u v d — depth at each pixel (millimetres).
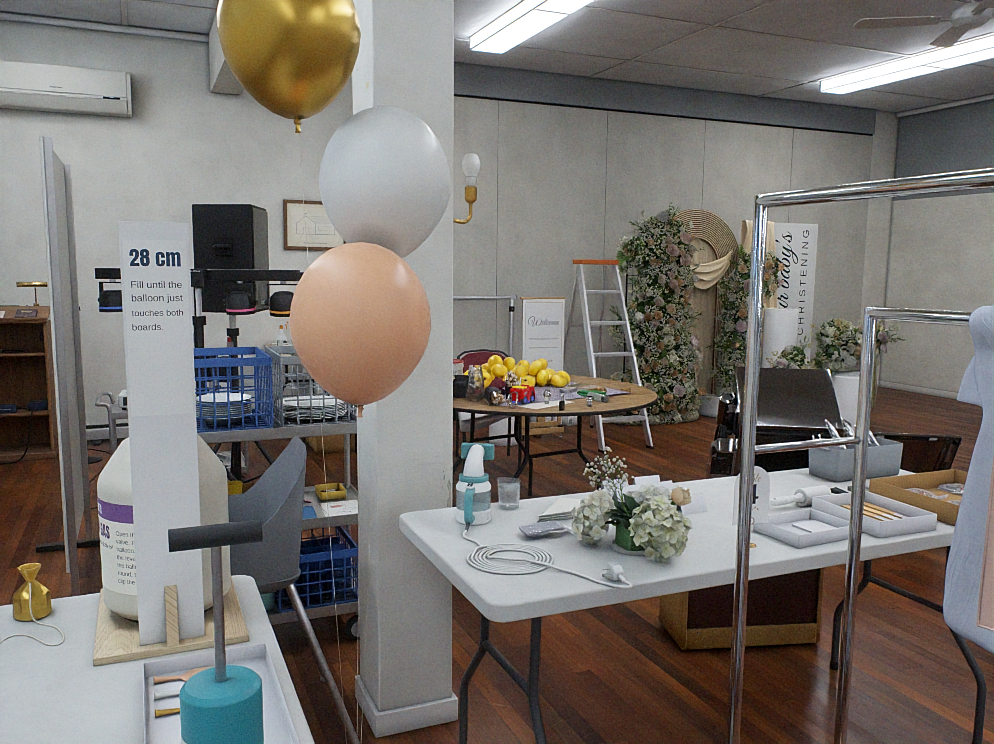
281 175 7203
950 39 5334
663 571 1904
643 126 8510
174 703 1304
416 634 2552
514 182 8032
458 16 6240
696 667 2998
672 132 8655
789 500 2399
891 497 2451
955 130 9212
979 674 2460
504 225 8049
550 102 8051
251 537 944
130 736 1219
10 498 5060
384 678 2528
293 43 1539
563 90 8088
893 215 10016
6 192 6419
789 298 8506
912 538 2163
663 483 2511
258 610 1668
